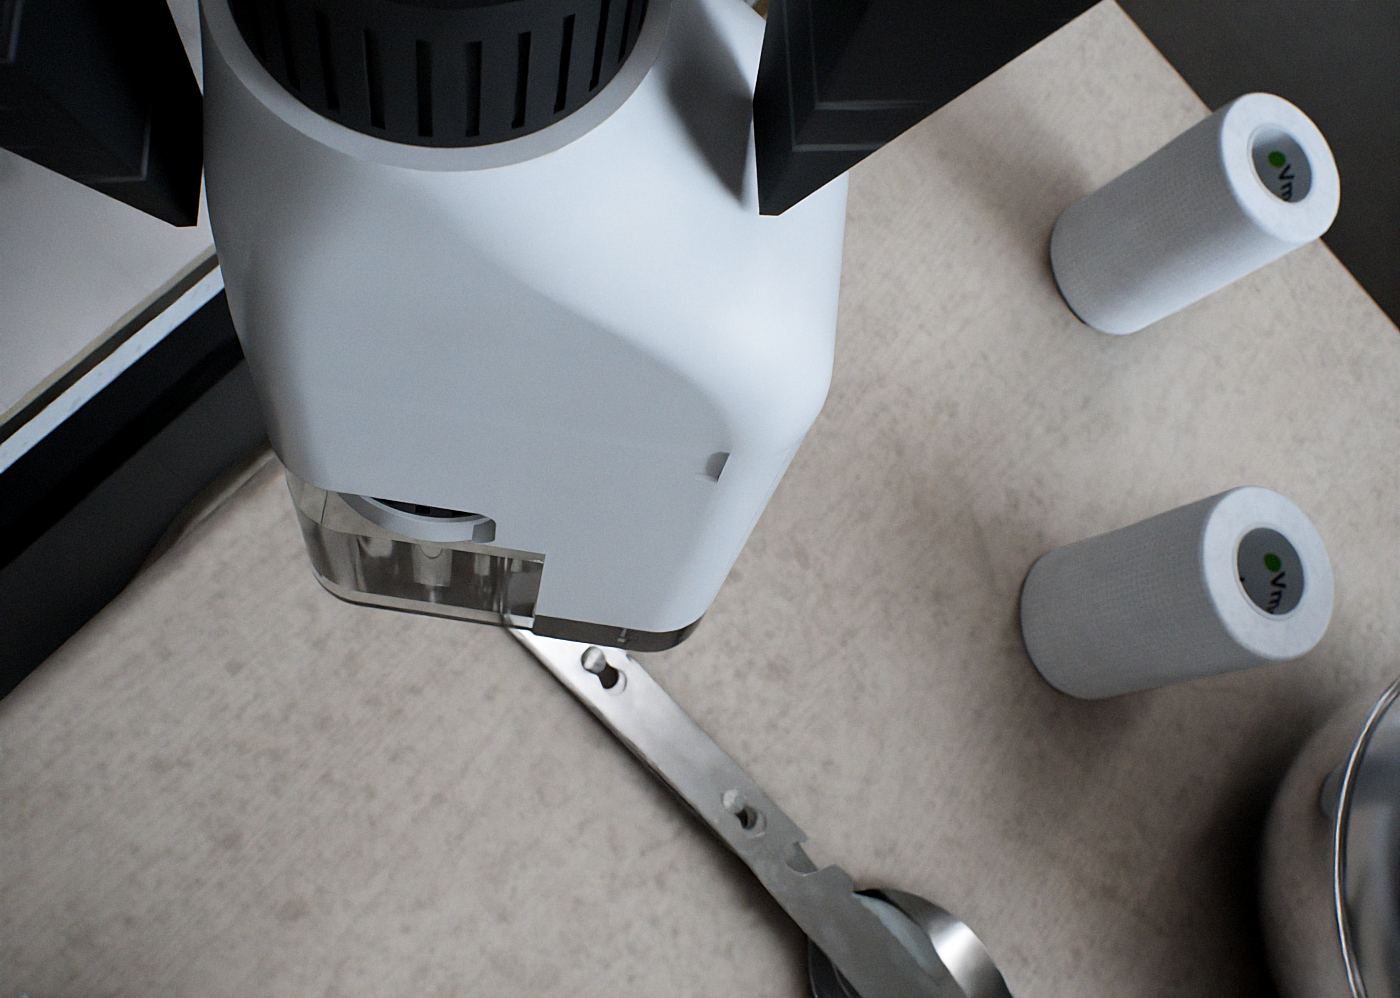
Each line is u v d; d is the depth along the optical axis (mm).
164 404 922
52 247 312
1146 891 426
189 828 326
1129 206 436
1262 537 383
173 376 901
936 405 438
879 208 448
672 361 114
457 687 359
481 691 361
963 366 446
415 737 351
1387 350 525
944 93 94
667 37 103
